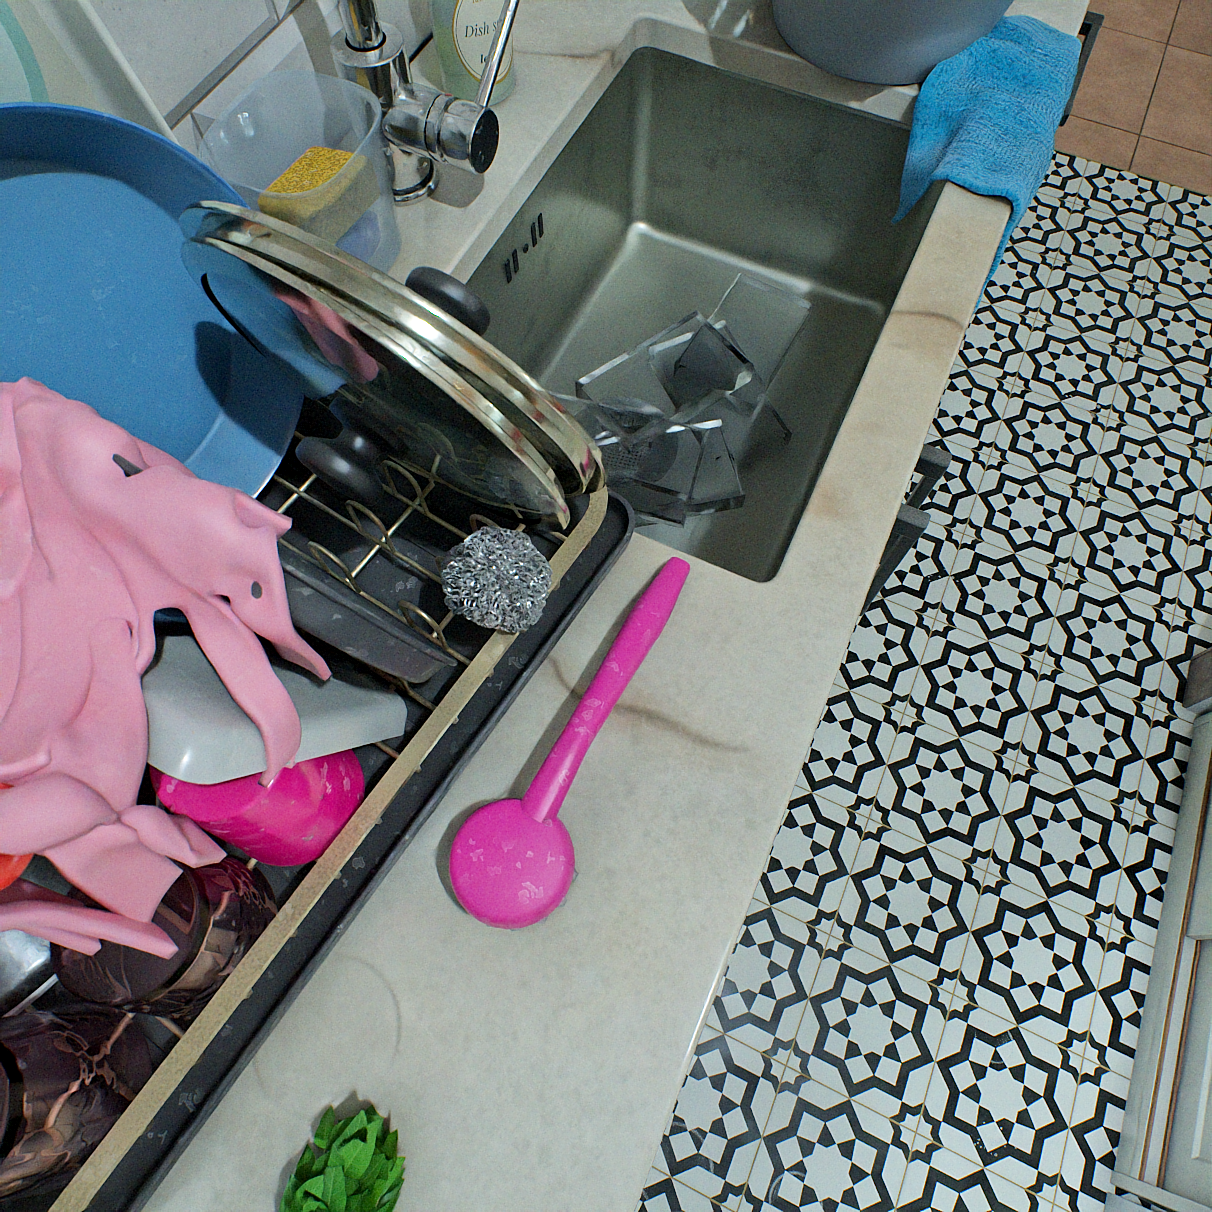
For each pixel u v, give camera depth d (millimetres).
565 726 418
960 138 650
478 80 645
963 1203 1156
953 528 1601
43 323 400
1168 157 2037
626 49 726
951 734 1433
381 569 493
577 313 867
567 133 685
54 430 270
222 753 282
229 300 348
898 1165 1174
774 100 742
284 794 339
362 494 378
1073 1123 1196
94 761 248
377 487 382
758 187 822
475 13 604
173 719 278
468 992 403
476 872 385
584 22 716
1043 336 1800
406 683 425
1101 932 1302
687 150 822
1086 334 1803
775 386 837
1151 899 1323
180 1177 371
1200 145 2056
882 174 756
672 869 427
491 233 633
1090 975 1277
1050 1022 1250
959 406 1721
